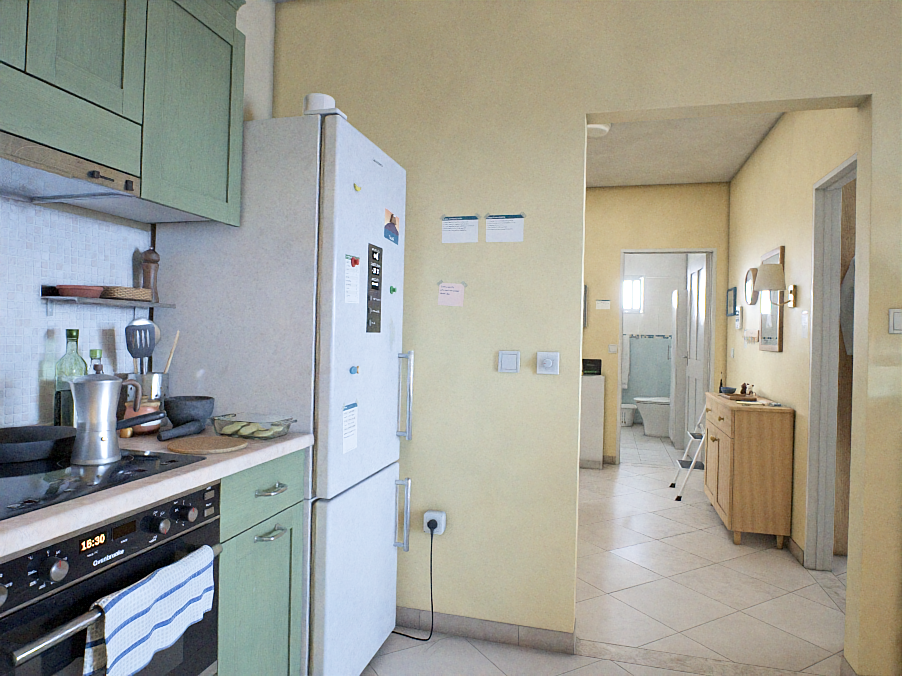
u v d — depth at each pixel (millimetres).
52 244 1546
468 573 2295
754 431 3352
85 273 1648
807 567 3050
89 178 1255
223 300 1807
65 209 1587
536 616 2222
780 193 3678
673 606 2593
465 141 2314
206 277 1825
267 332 1764
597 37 2179
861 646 1928
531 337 2237
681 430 6325
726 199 5262
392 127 2398
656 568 3023
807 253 3151
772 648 2245
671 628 2396
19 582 866
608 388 5526
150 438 1560
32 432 1405
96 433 1237
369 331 1956
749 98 2037
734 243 5017
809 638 2324
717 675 2057
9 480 1081
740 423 3373
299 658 1692
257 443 1533
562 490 2200
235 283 1796
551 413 2214
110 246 1730
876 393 1925
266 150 1771
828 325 3025
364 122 2431
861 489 1952
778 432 3318
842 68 1959
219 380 1808
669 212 5393
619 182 5381
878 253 1927
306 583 1722
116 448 1271
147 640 1024
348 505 1829
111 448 1256
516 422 2249
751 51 2036
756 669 2098
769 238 3915
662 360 8118
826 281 3029
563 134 2211
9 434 1377
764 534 3586
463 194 2314
